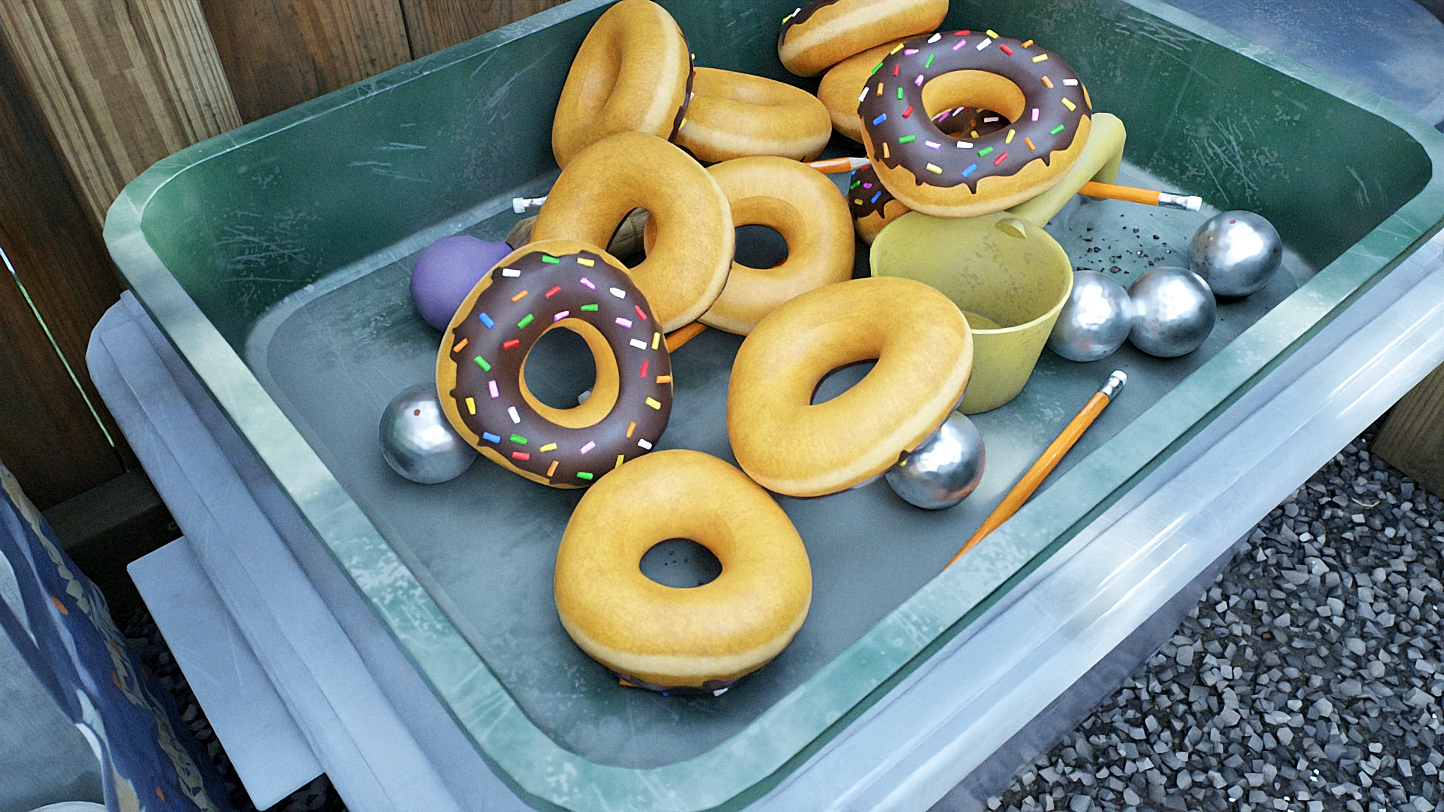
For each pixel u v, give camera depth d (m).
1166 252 0.605
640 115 0.549
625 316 0.462
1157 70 0.626
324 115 0.549
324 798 0.760
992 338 0.477
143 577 0.493
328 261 0.582
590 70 0.605
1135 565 0.472
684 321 0.501
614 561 0.418
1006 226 0.529
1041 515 0.382
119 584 0.822
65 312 0.726
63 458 0.786
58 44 0.551
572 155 0.580
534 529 0.478
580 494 0.491
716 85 0.635
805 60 0.662
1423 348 0.562
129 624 0.859
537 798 0.317
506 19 0.801
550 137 0.636
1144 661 0.802
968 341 0.434
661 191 0.498
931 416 0.426
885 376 0.425
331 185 0.566
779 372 0.460
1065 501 0.386
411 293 0.550
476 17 0.786
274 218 0.554
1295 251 0.599
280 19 0.703
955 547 0.473
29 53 0.546
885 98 0.511
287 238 0.563
